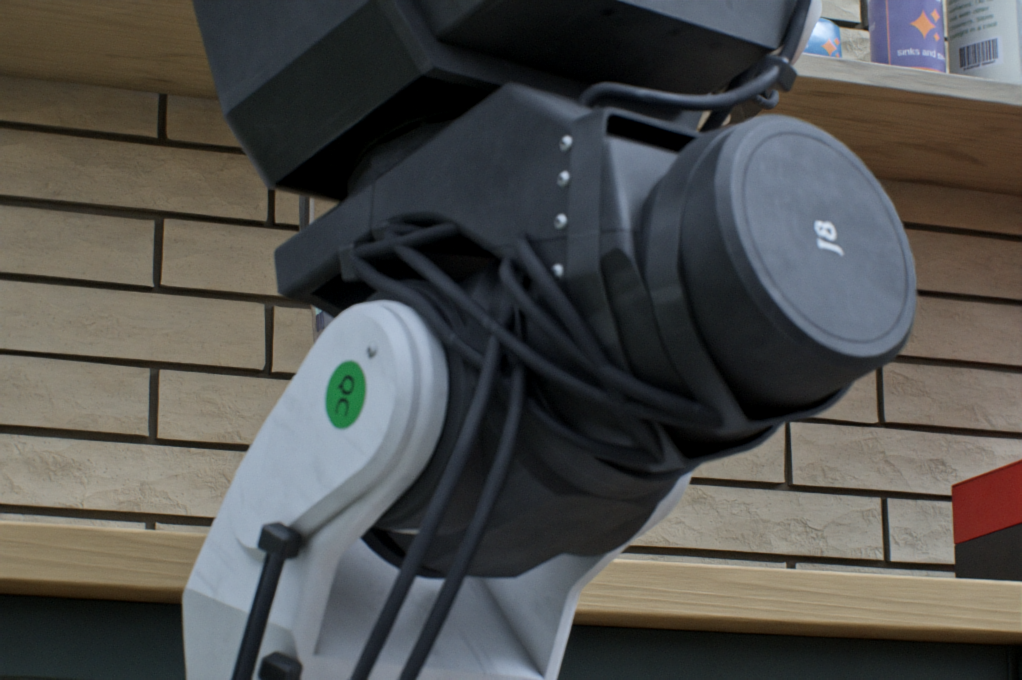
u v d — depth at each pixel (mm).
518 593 1296
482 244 1146
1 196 2316
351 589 1249
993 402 2626
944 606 1766
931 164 2587
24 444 2264
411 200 1189
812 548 2515
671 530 2466
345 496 1156
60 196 2329
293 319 2381
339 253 1213
